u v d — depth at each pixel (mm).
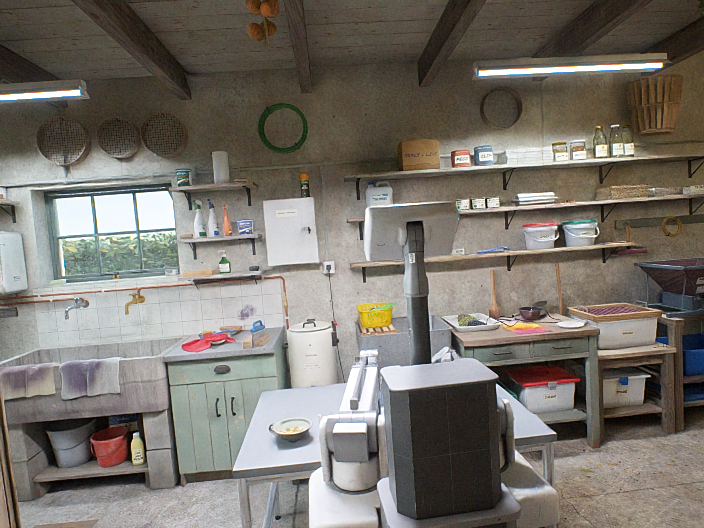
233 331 3084
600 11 2436
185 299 3217
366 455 1084
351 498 1073
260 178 3205
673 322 2924
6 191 3094
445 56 2689
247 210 3214
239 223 3062
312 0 2272
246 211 3214
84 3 1817
